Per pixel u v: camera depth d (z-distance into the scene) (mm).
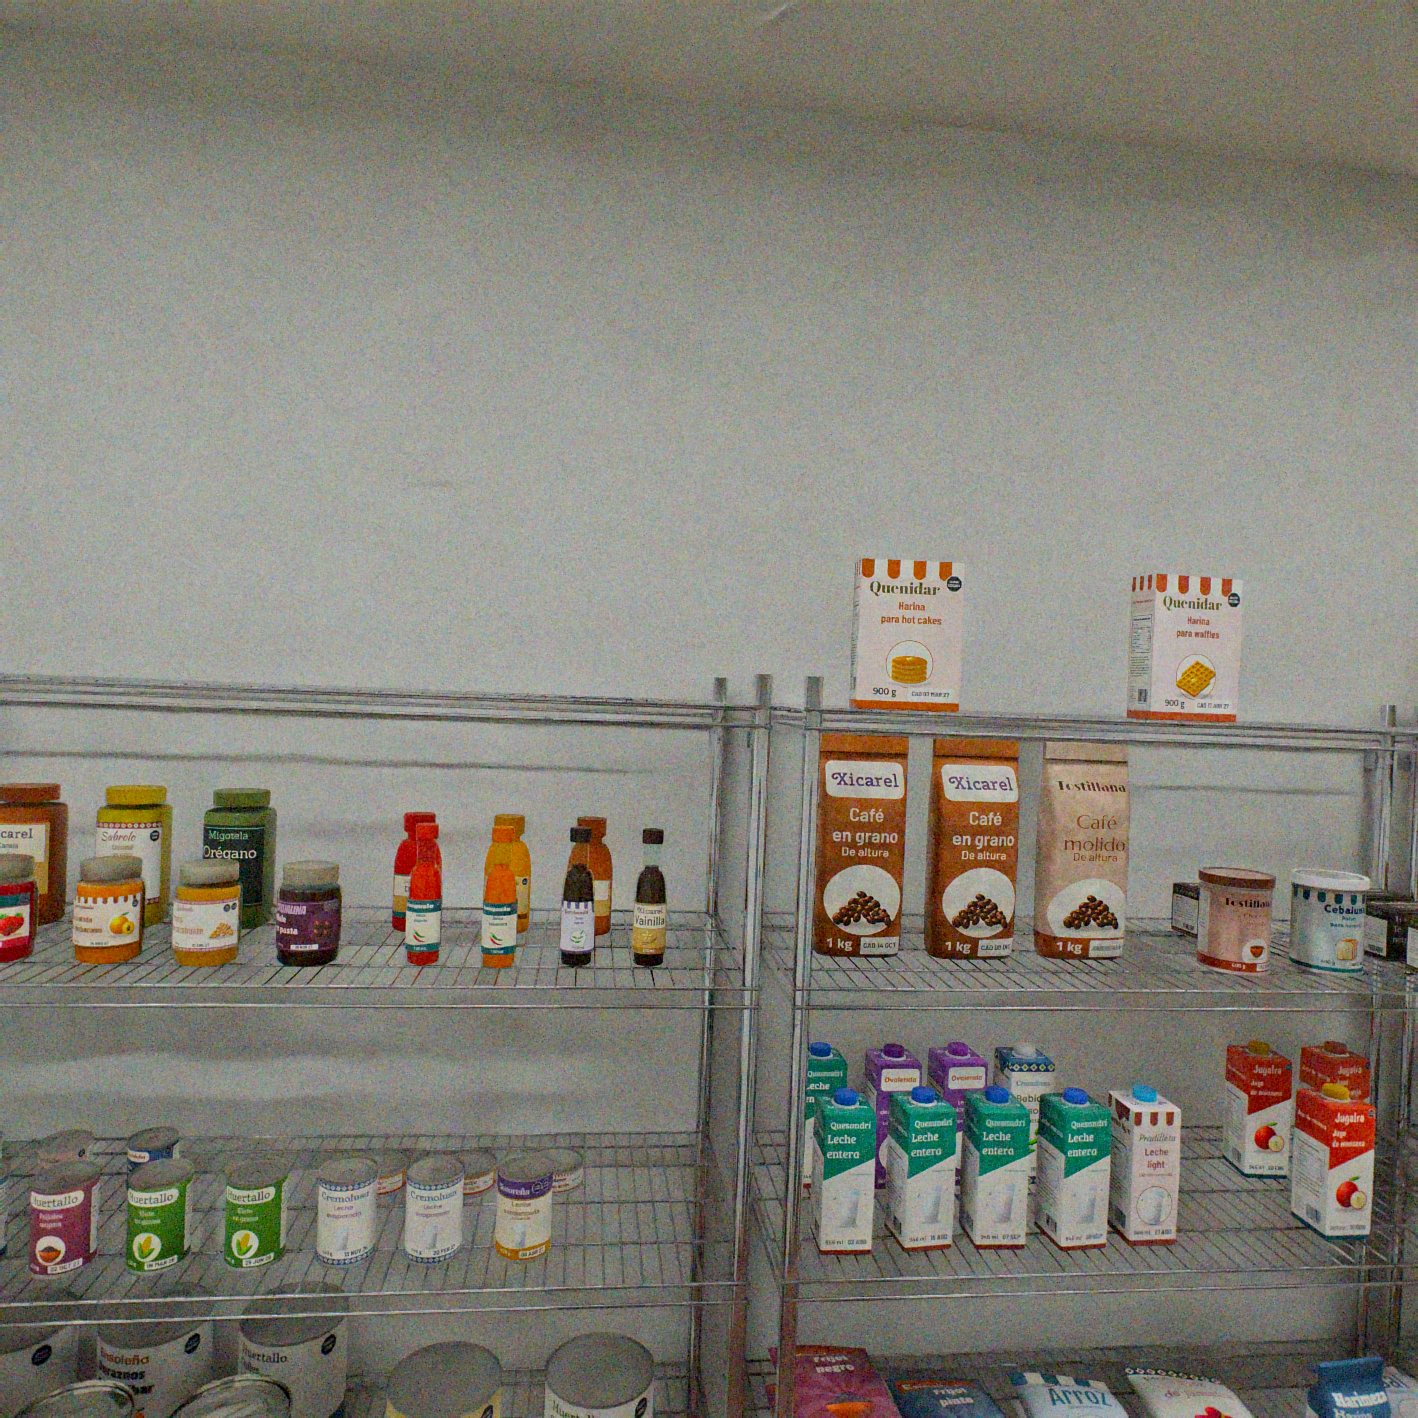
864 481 1761
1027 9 1463
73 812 1623
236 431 1641
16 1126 1621
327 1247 1278
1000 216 1781
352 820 1673
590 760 1716
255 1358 1466
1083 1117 1383
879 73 1626
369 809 1675
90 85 1608
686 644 1731
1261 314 1840
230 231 1635
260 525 1648
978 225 1777
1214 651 1496
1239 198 1831
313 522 1658
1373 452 1870
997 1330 1816
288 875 1278
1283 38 1505
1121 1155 1426
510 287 1687
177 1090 1649
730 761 1743
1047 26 1498
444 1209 1292
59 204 1605
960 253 1774
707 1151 1642
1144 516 1821
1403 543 1880
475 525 1687
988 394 1784
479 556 1689
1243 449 1841
